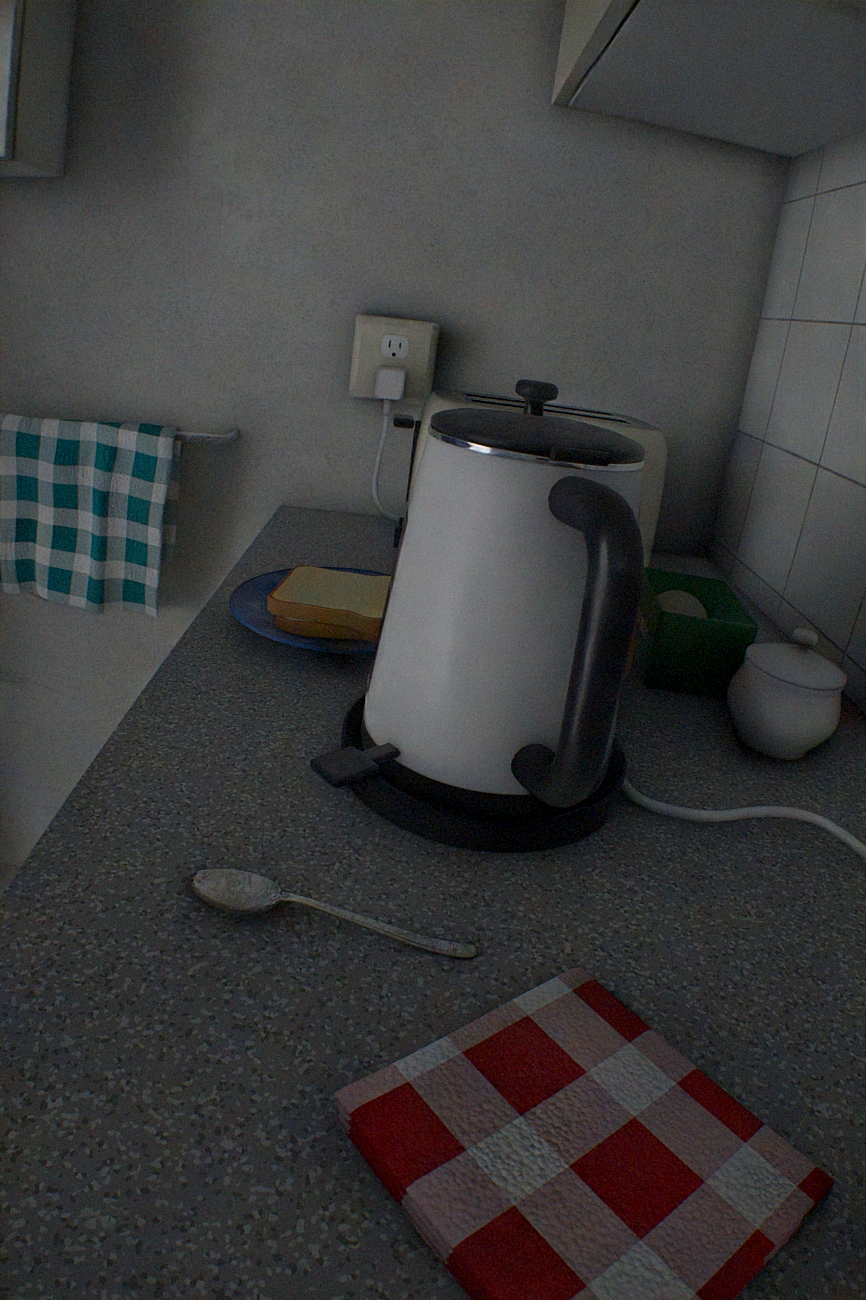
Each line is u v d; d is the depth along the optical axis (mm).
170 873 370
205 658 592
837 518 730
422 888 388
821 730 532
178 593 1089
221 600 703
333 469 1023
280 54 811
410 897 381
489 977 337
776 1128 272
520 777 400
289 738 503
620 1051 288
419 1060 274
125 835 390
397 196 886
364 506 1044
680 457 1022
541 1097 264
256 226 896
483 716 405
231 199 881
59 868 359
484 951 352
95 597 1002
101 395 974
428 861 409
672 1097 268
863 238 695
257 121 843
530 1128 252
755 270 922
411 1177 229
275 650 622
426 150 863
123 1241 205
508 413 414
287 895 350
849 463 714
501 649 394
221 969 320
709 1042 312
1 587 1004
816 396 787
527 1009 304
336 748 500
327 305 938
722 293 934
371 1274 209
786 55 552
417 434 809
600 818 447
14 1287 183
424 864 406
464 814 428
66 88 804
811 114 683
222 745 484
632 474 391
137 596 1026
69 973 301
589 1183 233
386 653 439
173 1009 295
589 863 423
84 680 1142
